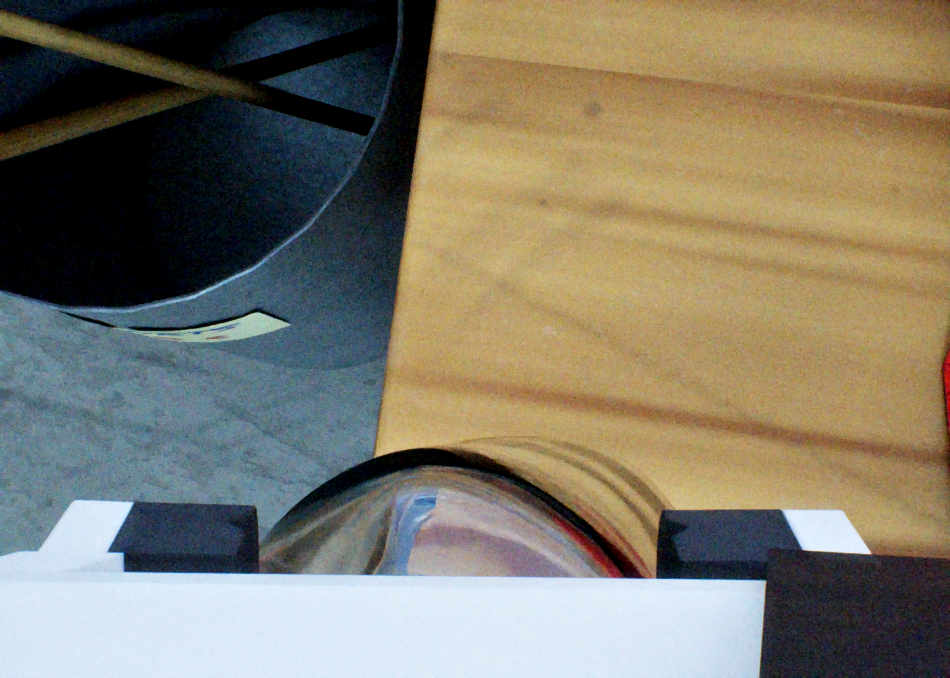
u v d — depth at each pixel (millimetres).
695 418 418
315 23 1216
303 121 1212
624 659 107
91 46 917
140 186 1210
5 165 987
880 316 416
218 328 877
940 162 417
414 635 110
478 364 424
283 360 1107
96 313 794
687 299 421
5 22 873
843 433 415
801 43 423
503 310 425
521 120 428
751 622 112
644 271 422
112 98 1141
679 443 418
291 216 1208
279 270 809
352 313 988
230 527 162
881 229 417
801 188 420
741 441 417
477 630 110
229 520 164
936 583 106
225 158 1215
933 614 89
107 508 166
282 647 108
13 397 1222
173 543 157
